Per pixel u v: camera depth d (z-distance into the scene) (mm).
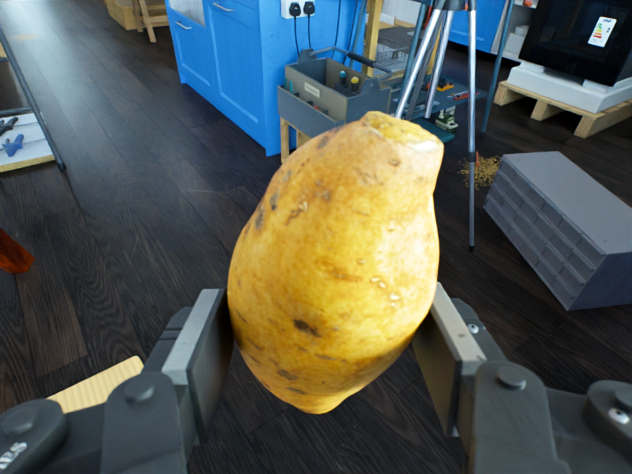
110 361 1183
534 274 1522
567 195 1445
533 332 1317
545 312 1383
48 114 2397
